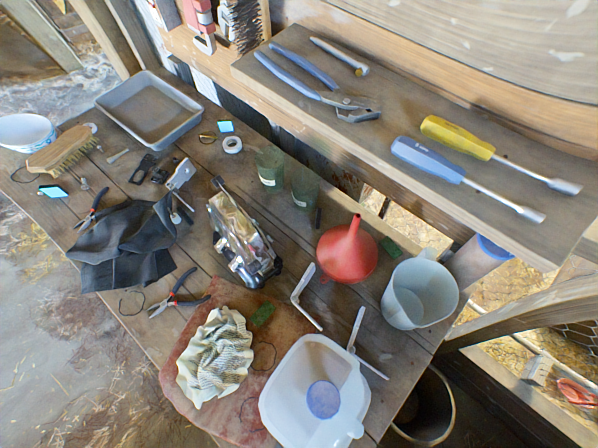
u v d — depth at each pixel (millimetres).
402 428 1240
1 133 902
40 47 2365
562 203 400
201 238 788
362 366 642
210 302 709
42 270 1695
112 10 1230
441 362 1349
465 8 405
